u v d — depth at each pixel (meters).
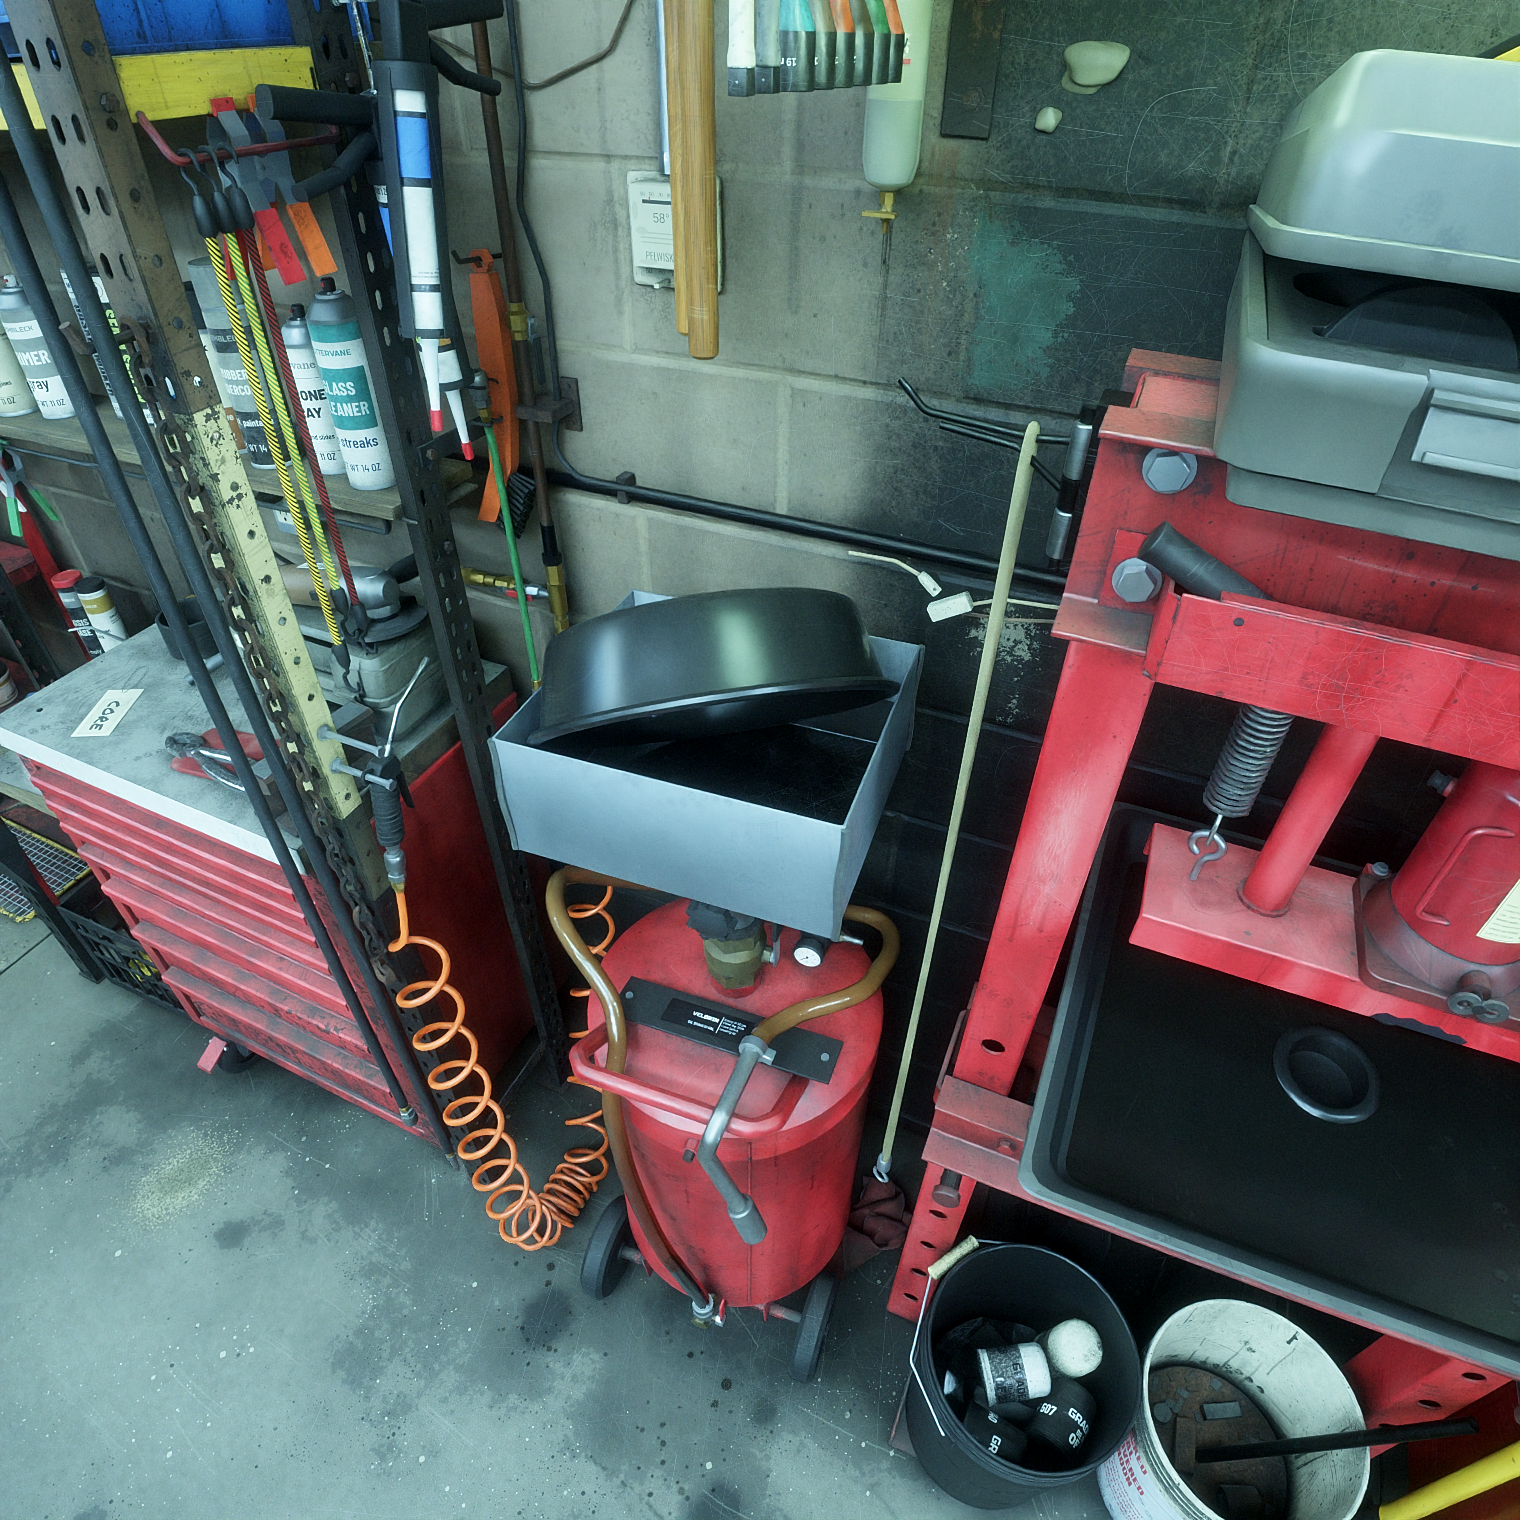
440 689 1.365
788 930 1.293
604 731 1.041
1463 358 0.429
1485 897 0.676
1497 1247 0.820
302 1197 1.752
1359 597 0.586
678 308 0.916
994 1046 1.184
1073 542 0.681
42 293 0.707
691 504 1.144
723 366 1.056
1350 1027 0.981
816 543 1.148
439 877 1.455
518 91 0.938
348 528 1.479
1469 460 0.391
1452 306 0.419
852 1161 1.356
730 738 1.117
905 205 0.876
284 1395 1.486
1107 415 0.569
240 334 0.794
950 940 1.481
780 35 0.560
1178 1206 0.865
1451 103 0.338
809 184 0.900
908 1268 1.467
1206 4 0.695
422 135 0.794
